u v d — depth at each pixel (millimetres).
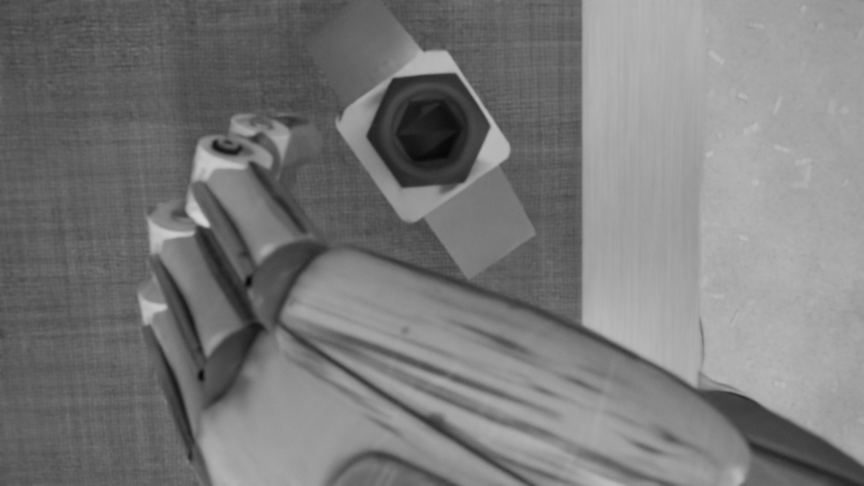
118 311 264
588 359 53
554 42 258
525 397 51
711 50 1112
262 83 255
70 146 255
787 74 1124
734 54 1116
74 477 272
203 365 72
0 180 256
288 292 62
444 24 255
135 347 266
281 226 69
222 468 68
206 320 75
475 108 132
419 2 254
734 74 1120
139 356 267
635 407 51
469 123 132
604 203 269
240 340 70
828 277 1173
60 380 267
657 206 270
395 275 60
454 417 53
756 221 1154
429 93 131
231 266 82
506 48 257
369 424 58
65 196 258
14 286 261
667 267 273
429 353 54
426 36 256
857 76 1129
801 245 1163
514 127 261
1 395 267
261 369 65
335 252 62
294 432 60
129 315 265
